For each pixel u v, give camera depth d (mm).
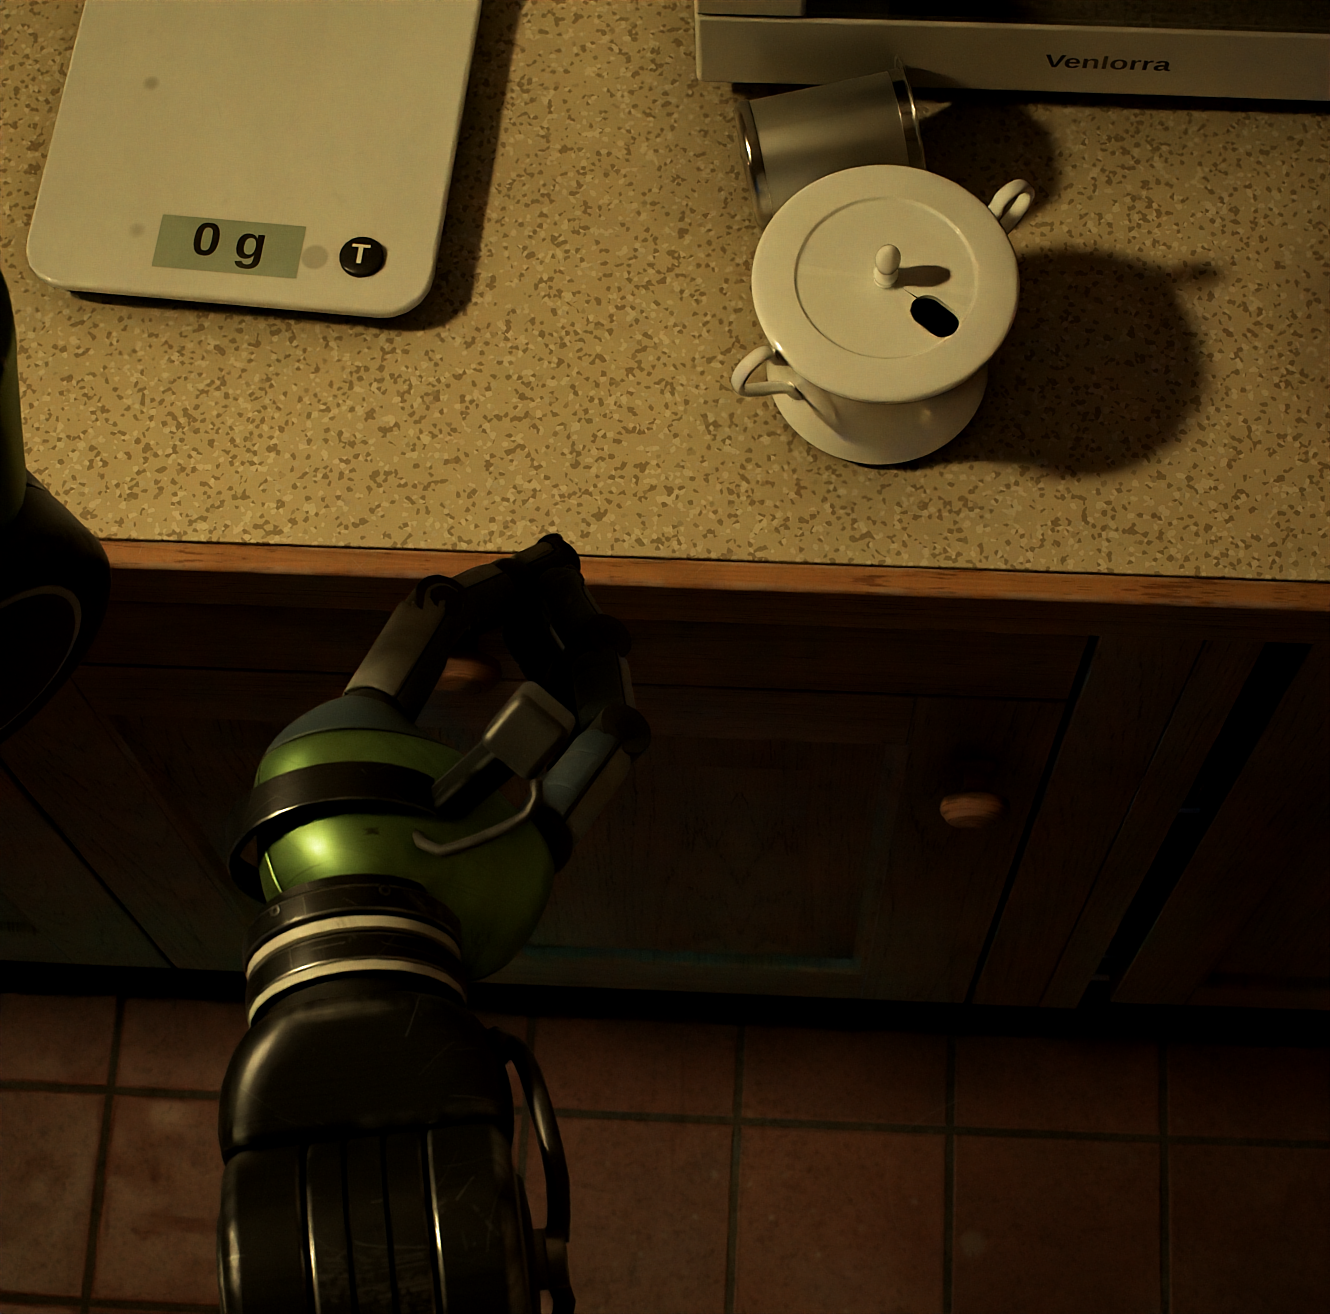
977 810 1247
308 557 1013
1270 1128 1828
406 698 750
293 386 1040
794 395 992
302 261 1040
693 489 1019
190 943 1699
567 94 1084
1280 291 1041
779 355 958
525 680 1197
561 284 1053
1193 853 1398
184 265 1041
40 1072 1870
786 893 1514
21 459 729
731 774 1312
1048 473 1016
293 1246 621
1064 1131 1832
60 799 1410
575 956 1687
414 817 704
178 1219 1830
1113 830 1363
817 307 960
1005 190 969
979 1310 1790
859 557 1006
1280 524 1005
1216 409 1024
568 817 742
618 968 1701
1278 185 1058
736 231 1059
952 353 951
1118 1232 1806
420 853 699
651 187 1067
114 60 1077
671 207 1064
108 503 1025
